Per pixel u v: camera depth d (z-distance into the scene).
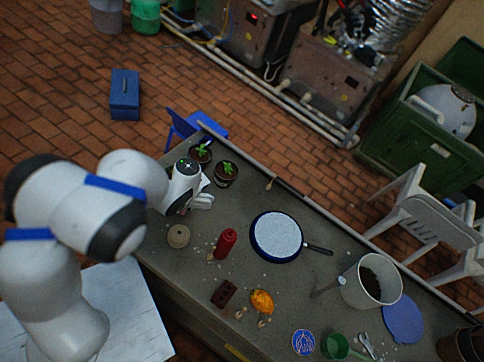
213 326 1.281
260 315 0.992
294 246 1.157
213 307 0.957
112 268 0.991
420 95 2.866
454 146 2.420
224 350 1.500
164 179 0.598
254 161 1.295
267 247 1.117
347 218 2.430
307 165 2.631
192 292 0.962
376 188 2.768
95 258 0.423
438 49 3.120
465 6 2.791
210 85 2.820
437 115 2.607
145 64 2.686
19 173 0.413
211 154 1.208
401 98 2.434
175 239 0.974
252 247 1.127
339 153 2.879
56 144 1.946
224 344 1.516
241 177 1.304
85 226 0.409
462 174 2.541
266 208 1.253
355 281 1.040
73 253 0.464
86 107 2.197
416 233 1.944
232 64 3.063
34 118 2.002
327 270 1.178
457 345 1.031
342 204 2.502
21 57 2.262
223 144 1.400
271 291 1.053
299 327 1.012
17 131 1.907
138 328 0.918
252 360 1.259
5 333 0.805
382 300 1.103
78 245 0.416
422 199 1.698
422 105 2.626
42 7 2.669
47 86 2.188
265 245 1.119
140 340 0.902
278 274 1.099
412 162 2.713
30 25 2.492
